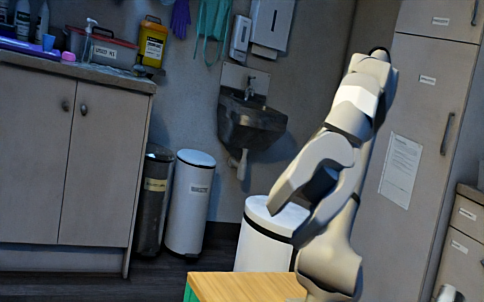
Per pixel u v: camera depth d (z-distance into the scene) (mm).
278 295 978
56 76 2341
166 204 3079
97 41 2645
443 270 2365
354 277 821
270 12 3344
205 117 3409
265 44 3377
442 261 2375
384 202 2626
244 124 3156
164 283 2808
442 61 2367
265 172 3751
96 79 2395
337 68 3879
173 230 3156
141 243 3000
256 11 3315
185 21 3151
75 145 2451
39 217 2440
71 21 2862
